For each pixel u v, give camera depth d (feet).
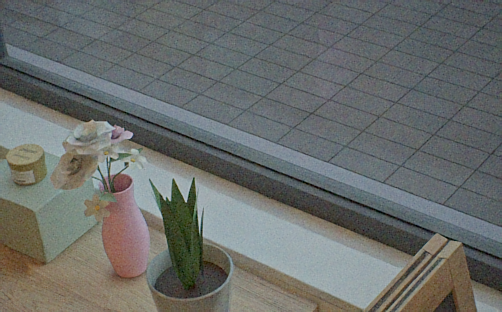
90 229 6.949
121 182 6.331
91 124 6.041
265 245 6.572
